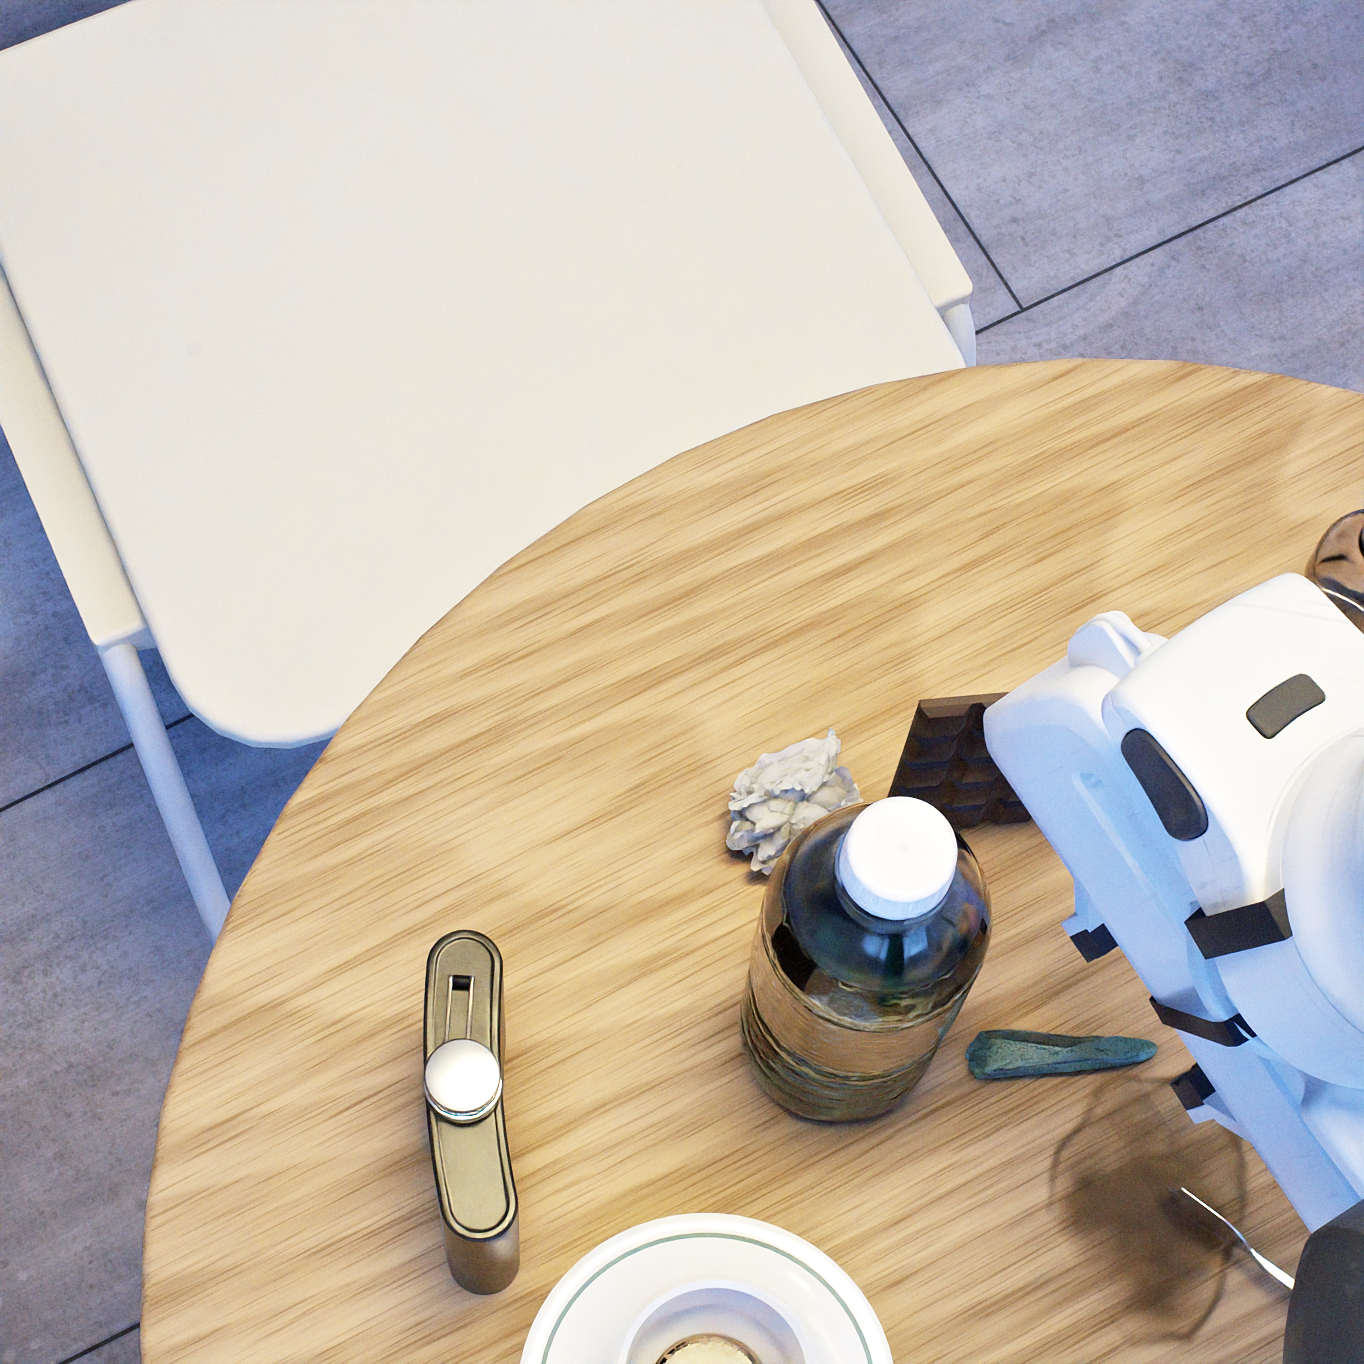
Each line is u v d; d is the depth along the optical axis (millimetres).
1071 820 894
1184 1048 1057
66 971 1810
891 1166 1039
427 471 1417
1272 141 2030
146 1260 1018
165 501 1406
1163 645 812
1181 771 794
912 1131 1044
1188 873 811
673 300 1451
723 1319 994
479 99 1481
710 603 1102
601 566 1105
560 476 1419
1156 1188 1040
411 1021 1048
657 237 1461
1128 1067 1054
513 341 1440
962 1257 1030
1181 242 2001
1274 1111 884
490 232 1458
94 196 1455
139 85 1476
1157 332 1979
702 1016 1053
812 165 1478
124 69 1479
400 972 1053
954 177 2008
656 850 1072
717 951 1061
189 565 1397
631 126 1480
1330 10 2066
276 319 1439
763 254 1461
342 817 1070
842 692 1094
